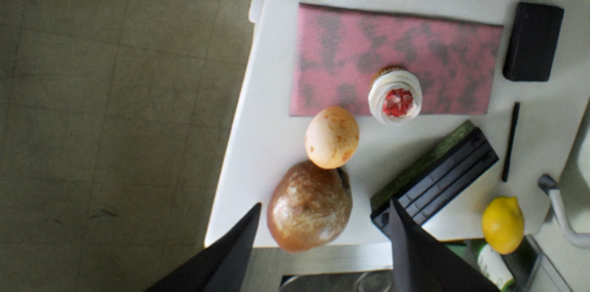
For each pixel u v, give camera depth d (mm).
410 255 109
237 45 1109
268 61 297
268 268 430
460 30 358
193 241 1176
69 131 981
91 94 985
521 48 371
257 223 128
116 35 982
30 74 921
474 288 86
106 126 1015
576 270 437
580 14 421
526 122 423
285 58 302
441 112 371
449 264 97
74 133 987
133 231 1098
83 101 981
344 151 276
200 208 1164
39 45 917
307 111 316
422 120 366
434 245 107
